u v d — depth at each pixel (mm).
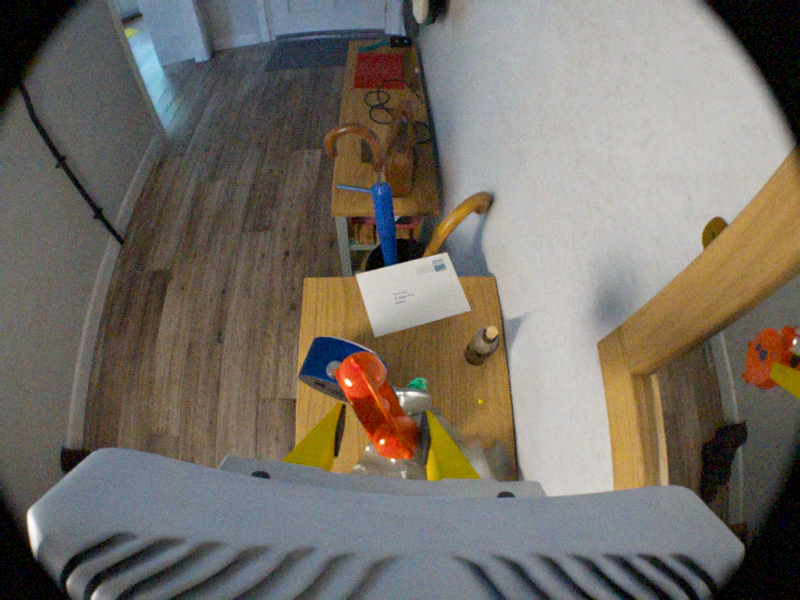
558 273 430
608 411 277
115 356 1389
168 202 1736
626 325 258
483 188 739
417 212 1137
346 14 2306
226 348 1433
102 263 1477
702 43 142
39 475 886
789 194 96
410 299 651
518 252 564
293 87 2135
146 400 1322
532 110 461
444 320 639
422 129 1294
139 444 1244
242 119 2001
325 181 1788
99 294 1451
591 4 258
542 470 451
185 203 1731
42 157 953
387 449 195
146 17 1909
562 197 407
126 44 1297
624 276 294
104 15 1036
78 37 926
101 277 1466
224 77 2224
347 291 656
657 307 219
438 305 648
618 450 254
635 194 267
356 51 1540
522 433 535
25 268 942
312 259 1607
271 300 1524
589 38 283
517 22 452
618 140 279
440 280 668
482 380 598
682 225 212
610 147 294
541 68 409
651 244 252
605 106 289
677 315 197
